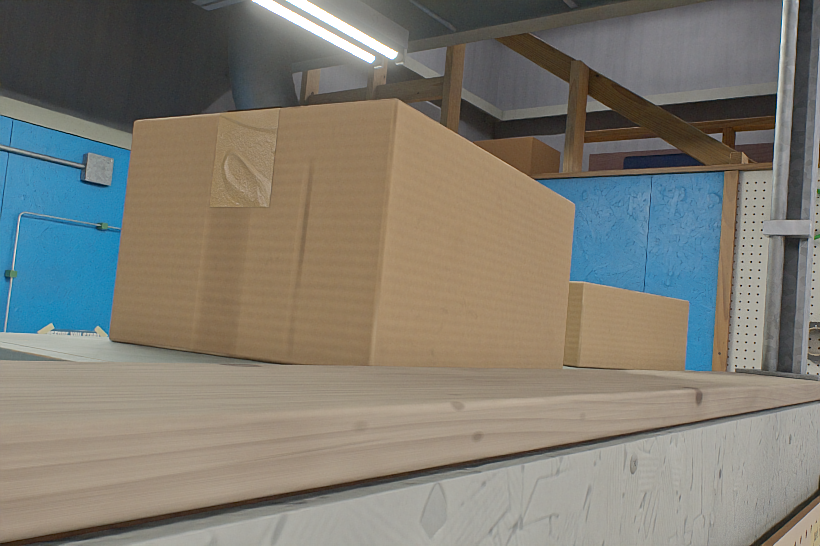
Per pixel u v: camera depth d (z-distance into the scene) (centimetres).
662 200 255.9
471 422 22.8
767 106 452.6
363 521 18.9
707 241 245.7
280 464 16.4
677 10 490.0
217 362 39.9
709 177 247.6
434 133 43.9
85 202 286.2
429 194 43.7
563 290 65.0
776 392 60.9
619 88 280.5
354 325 40.1
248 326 43.8
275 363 42.7
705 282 244.7
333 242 41.3
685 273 248.8
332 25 190.8
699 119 475.2
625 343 85.6
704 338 243.0
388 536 19.8
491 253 51.6
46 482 12.2
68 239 281.3
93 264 289.7
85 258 287.0
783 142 92.1
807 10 97.7
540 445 26.7
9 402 14.1
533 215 58.1
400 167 40.8
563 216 64.1
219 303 45.1
